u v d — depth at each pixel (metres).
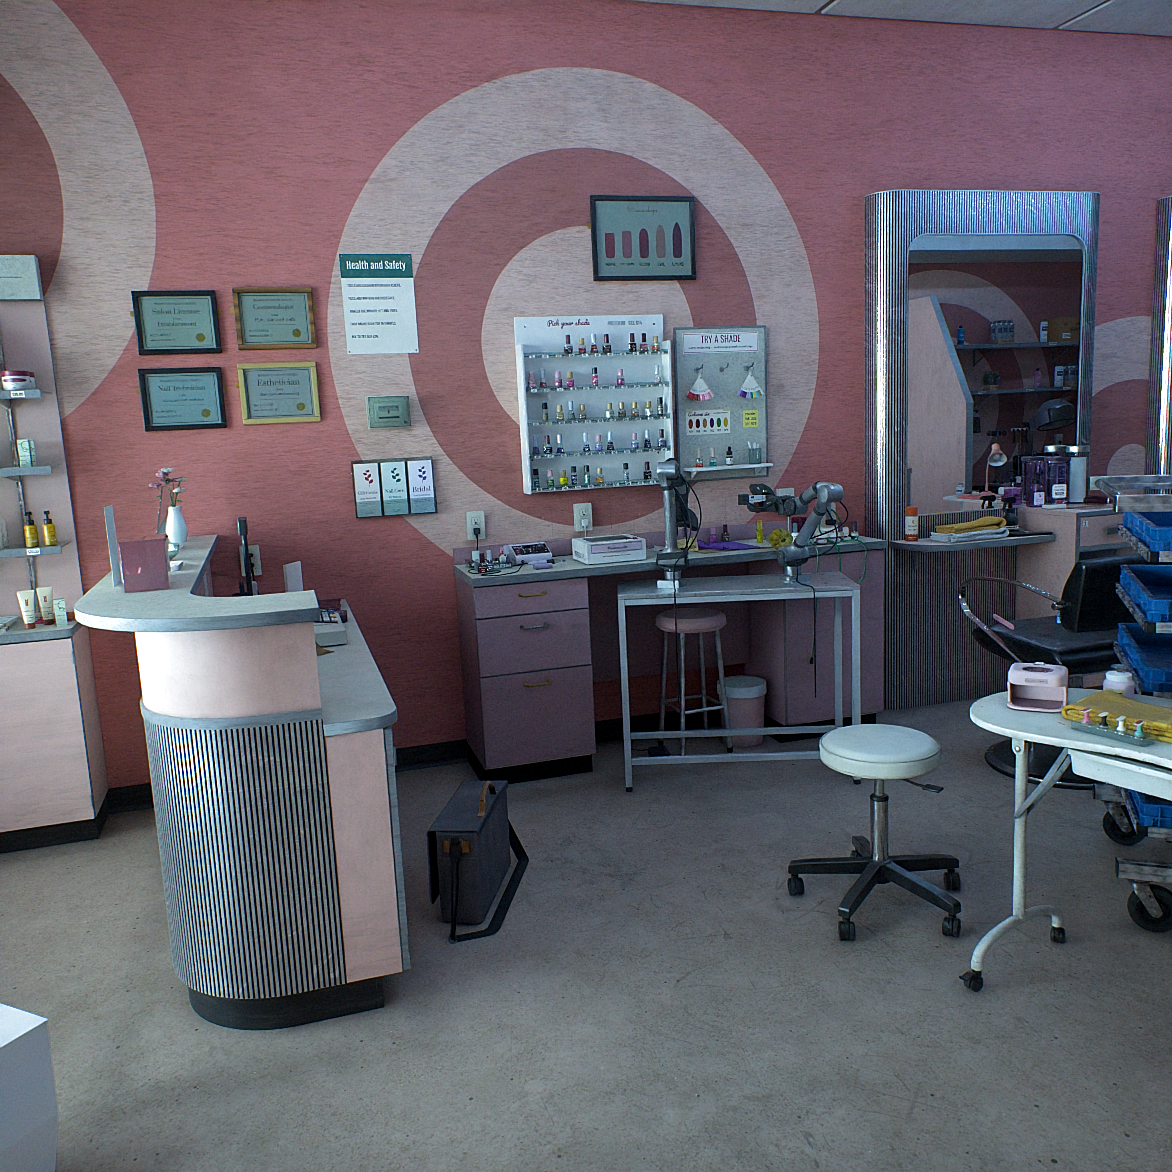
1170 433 5.143
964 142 4.701
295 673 2.377
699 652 4.484
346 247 3.979
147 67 3.696
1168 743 2.189
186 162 3.775
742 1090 2.209
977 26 4.637
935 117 4.640
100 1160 2.099
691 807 3.786
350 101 3.909
